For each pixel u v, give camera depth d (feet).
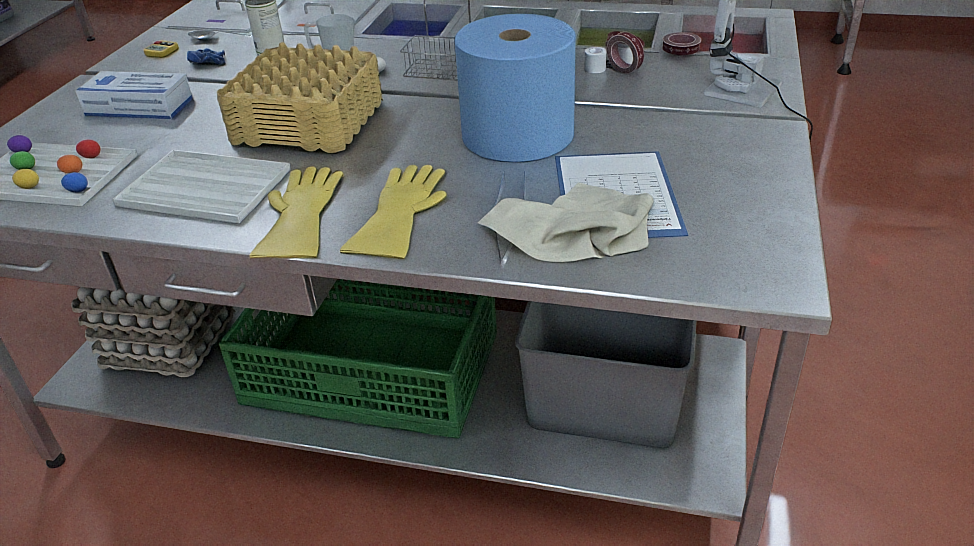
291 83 6.216
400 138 6.307
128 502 7.250
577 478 6.267
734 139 6.064
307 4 8.476
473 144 6.016
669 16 8.100
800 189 5.480
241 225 5.430
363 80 6.351
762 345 8.495
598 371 6.058
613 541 6.720
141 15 17.413
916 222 10.125
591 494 6.167
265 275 5.382
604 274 4.836
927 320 8.689
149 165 6.140
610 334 7.007
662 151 5.969
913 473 7.128
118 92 6.672
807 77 13.556
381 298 7.628
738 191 5.494
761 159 5.816
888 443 7.402
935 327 8.597
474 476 6.369
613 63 7.096
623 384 6.085
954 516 6.767
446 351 7.411
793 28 7.714
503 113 5.707
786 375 4.914
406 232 5.243
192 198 5.671
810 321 4.479
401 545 6.778
